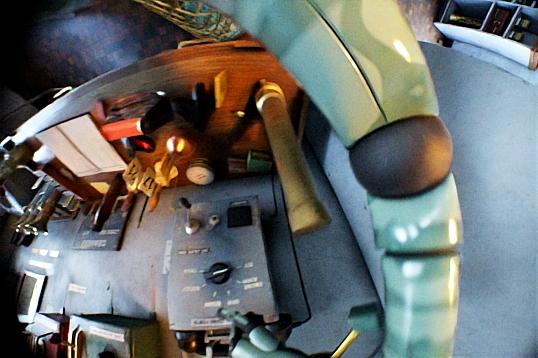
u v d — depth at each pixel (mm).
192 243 241
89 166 204
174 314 145
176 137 264
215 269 199
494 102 61
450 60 90
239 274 222
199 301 174
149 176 321
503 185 66
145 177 303
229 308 178
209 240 253
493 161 75
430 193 53
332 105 53
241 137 366
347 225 438
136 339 96
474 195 100
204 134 320
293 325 204
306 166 136
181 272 199
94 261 188
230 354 78
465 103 93
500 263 58
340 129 66
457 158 119
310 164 604
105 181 278
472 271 89
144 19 312
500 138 64
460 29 423
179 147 273
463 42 546
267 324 187
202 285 194
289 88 291
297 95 310
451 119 116
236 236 269
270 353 76
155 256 281
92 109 132
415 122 51
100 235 237
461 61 78
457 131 112
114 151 225
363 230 345
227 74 227
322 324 247
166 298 221
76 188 211
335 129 69
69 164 154
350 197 394
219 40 515
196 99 201
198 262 220
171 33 457
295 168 128
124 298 174
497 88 53
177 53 158
